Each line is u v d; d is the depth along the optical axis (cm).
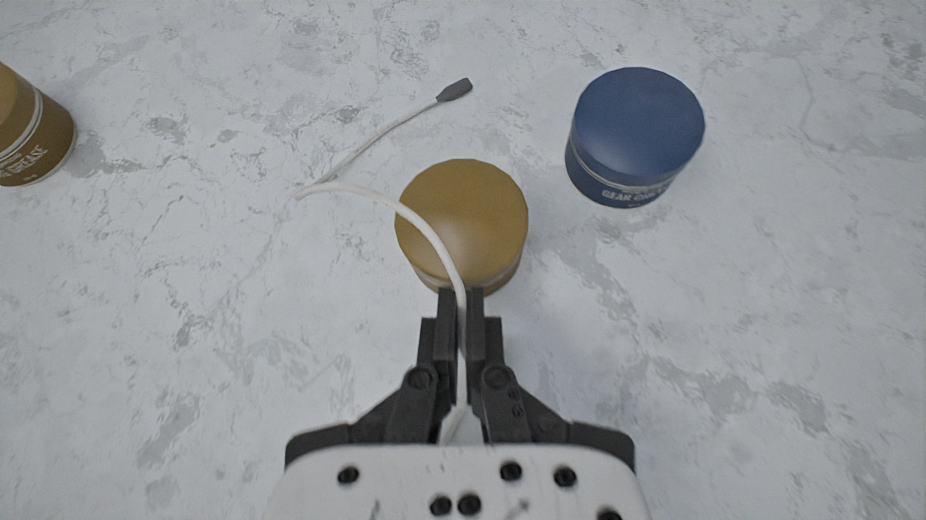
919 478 21.4
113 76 31.5
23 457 24.0
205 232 27.4
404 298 25.5
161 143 29.6
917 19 29.2
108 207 28.3
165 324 25.8
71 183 29.0
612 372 23.6
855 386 22.8
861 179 26.1
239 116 29.9
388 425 14.4
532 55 30.1
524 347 24.3
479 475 12.3
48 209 28.5
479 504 11.5
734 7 30.3
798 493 21.5
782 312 24.1
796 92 28.1
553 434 14.6
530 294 25.1
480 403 16.2
